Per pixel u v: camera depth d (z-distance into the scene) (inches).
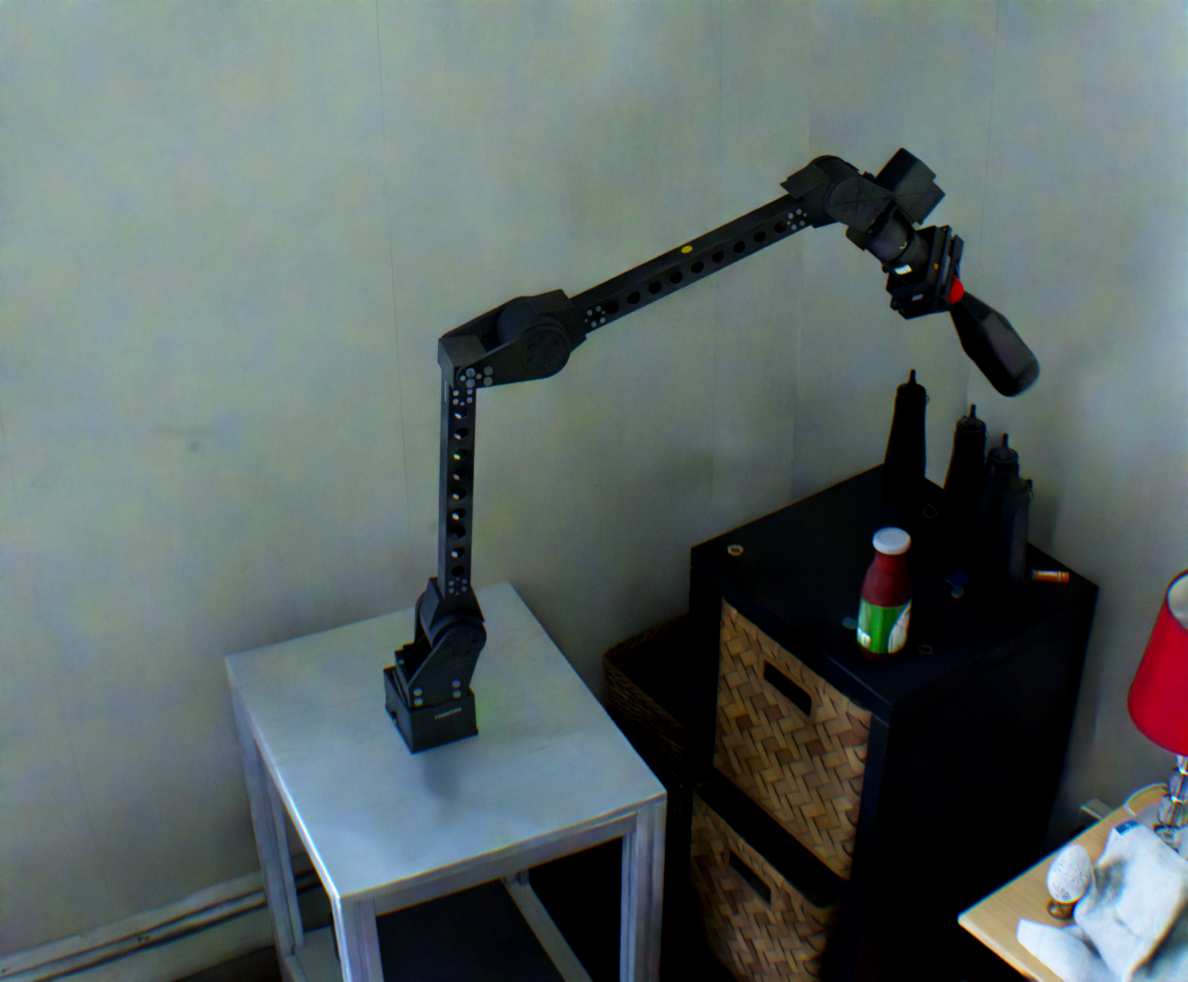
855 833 79.26
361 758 74.20
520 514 96.58
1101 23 79.00
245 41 79.12
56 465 79.26
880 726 74.91
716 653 88.89
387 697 77.09
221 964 92.78
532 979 81.10
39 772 83.09
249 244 82.08
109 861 87.10
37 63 73.69
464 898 87.26
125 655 84.23
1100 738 86.32
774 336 104.19
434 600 74.13
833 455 104.52
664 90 93.92
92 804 85.48
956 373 92.88
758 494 107.54
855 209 73.33
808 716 80.70
